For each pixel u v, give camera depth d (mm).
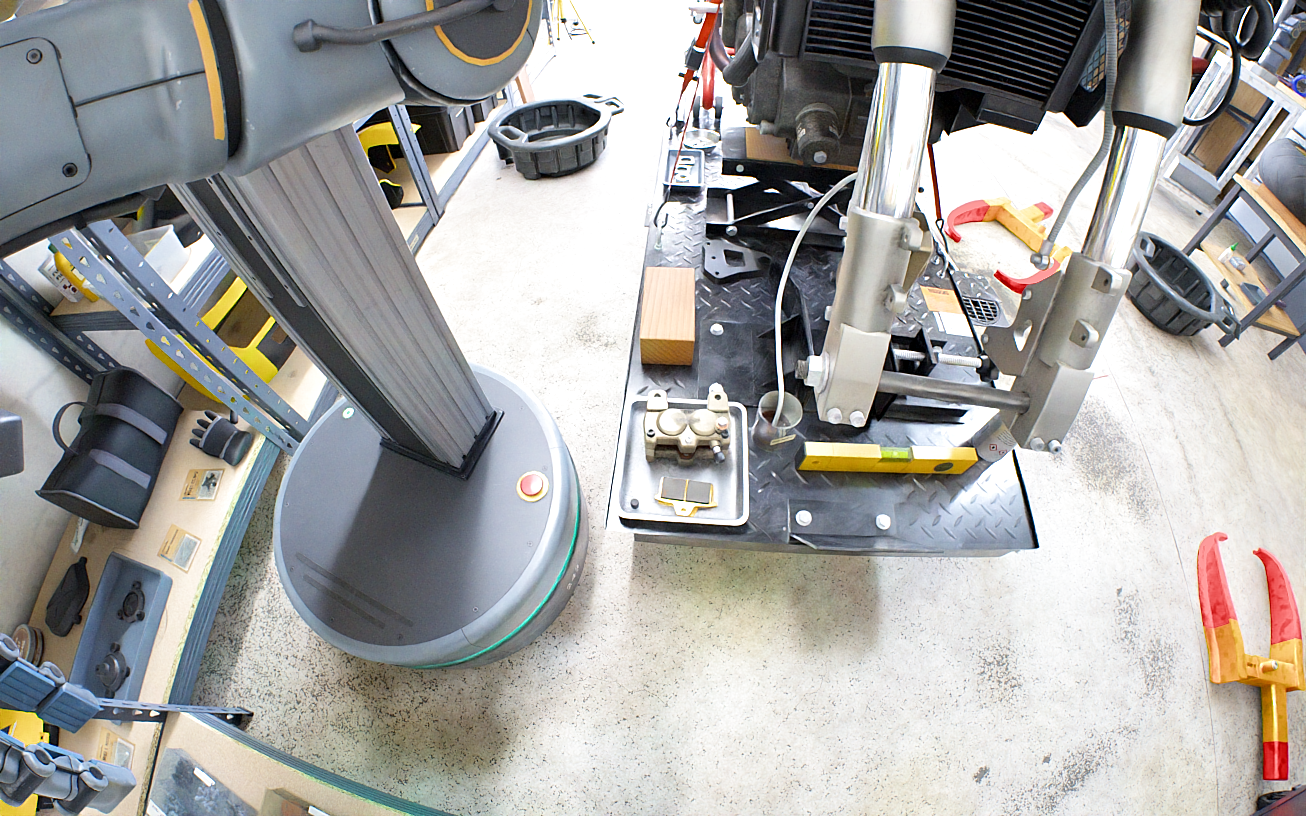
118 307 489
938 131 601
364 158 349
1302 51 806
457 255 1365
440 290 1283
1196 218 1524
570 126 1731
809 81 612
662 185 1124
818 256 956
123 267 494
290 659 755
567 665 757
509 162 1646
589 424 1018
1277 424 853
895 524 632
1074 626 691
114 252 472
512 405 744
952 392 378
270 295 398
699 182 1109
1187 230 1449
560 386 1076
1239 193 885
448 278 1309
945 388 379
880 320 347
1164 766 491
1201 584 664
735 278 917
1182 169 1381
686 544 684
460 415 642
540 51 2297
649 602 812
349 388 556
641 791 636
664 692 725
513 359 1127
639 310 888
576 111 1670
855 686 701
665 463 710
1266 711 440
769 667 735
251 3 88
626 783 645
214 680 719
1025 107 472
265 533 903
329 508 659
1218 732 485
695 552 857
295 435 966
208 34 83
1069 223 1407
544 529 632
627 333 1152
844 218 415
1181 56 162
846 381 377
